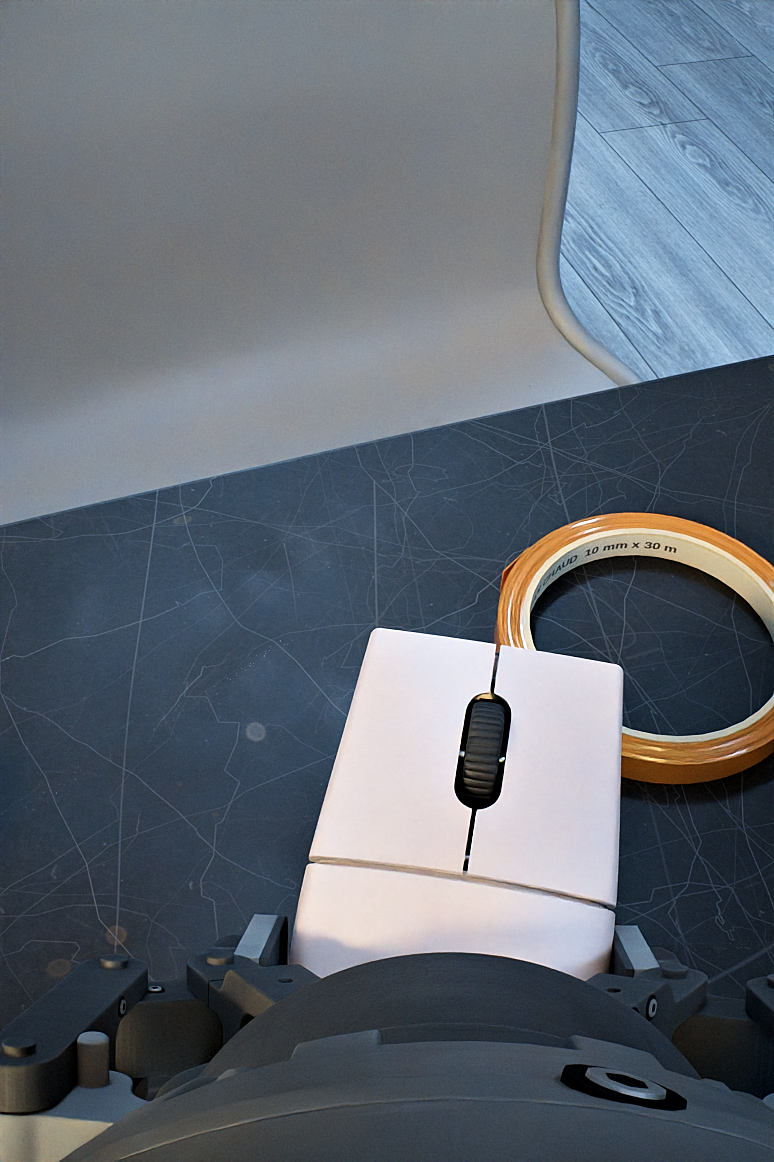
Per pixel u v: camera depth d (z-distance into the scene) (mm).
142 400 833
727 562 427
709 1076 239
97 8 720
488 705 287
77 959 336
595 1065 95
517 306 896
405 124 826
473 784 279
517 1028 140
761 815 376
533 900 268
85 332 802
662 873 362
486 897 267
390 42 798
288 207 825
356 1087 86
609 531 431
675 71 2194
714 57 2238
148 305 814
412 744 283
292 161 812
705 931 351
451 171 850
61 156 747
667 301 1765
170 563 426
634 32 2280
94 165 759
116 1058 238
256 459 847
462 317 893
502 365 892
